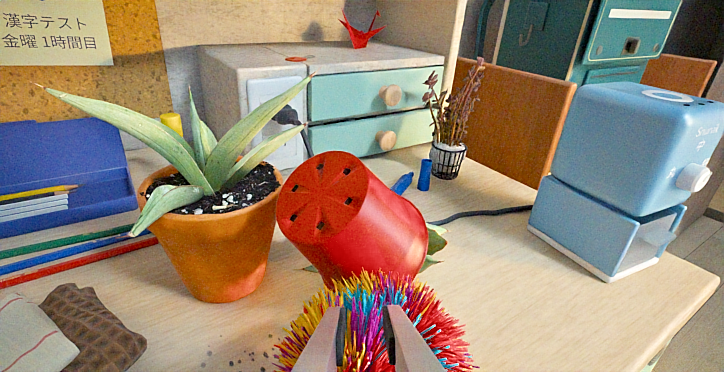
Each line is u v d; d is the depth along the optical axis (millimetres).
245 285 309
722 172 1796
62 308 255
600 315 323
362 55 551
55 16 453
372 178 222
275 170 318
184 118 589
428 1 592
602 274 361
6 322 231
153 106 554
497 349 286
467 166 583
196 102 589
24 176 432
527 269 371
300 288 331
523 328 305
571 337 300
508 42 748
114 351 233
